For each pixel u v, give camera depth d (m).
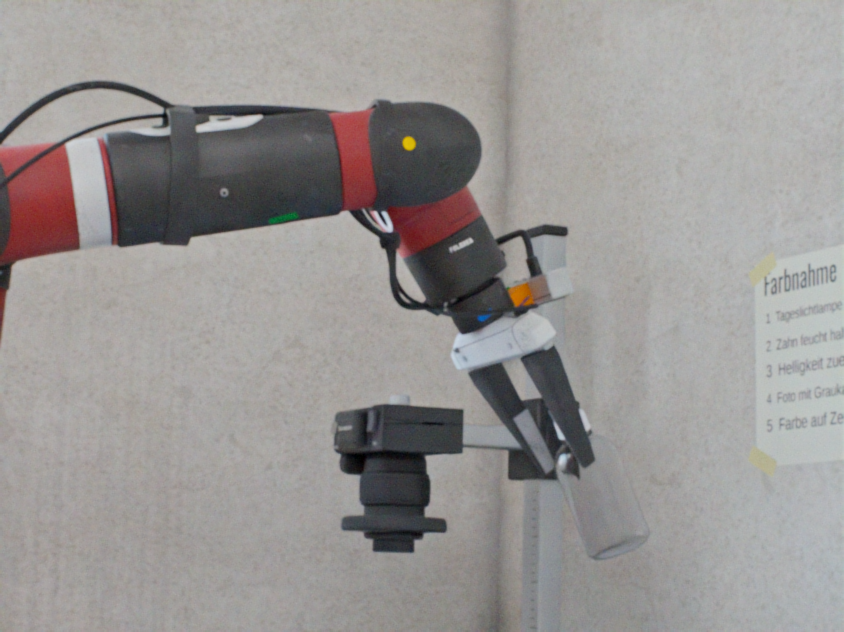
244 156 1.566
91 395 2.262
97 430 2.261
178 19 2.360
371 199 1.611
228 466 2.330
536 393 2.217
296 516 2.364
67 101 2.285
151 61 2.338
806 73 2.005
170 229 1.566
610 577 2.253
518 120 2.528
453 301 1.761
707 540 2.093
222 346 2.342
